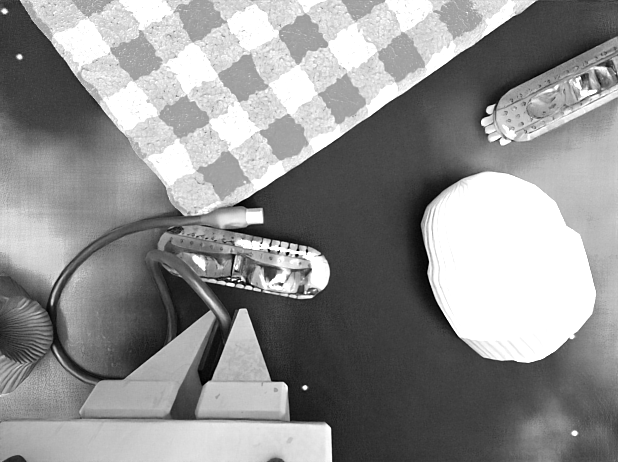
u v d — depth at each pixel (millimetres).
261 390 103
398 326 207
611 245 208
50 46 189
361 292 205
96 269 198
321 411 209
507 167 203
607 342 212
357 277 204
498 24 187
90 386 203
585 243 208
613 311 211
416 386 210
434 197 203
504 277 152
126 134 181
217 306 140
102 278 199
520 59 199
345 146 199
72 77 191
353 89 181
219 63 178
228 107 179
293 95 180
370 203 201
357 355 207
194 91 178
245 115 179
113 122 193
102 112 193
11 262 196
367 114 188
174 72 177
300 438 84
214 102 179
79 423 88
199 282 139
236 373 114
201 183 173
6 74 190
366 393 209
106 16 174
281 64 179
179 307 201
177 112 178
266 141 177
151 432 85
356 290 205
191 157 174
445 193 175
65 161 194
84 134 193
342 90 181
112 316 200
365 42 180
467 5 180
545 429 215
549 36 199
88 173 195
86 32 174
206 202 176
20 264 196
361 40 179
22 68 190
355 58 180
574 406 214
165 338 202
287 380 207
